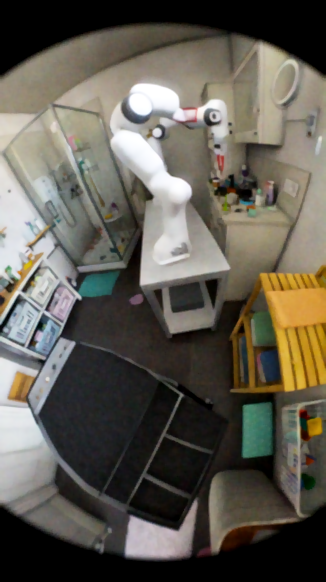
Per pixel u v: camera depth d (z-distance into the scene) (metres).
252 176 1.039
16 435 0.470
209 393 0.929
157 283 0.690
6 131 0.623
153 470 0.262
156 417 0.375
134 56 0.485
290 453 0.288
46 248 1.556
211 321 1.139
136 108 0.233
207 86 0.562
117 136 0.308
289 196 0.607
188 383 1.012
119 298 1.686
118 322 1.489
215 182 1.062
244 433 0.660
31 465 0.454
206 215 2.090
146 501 0.195
